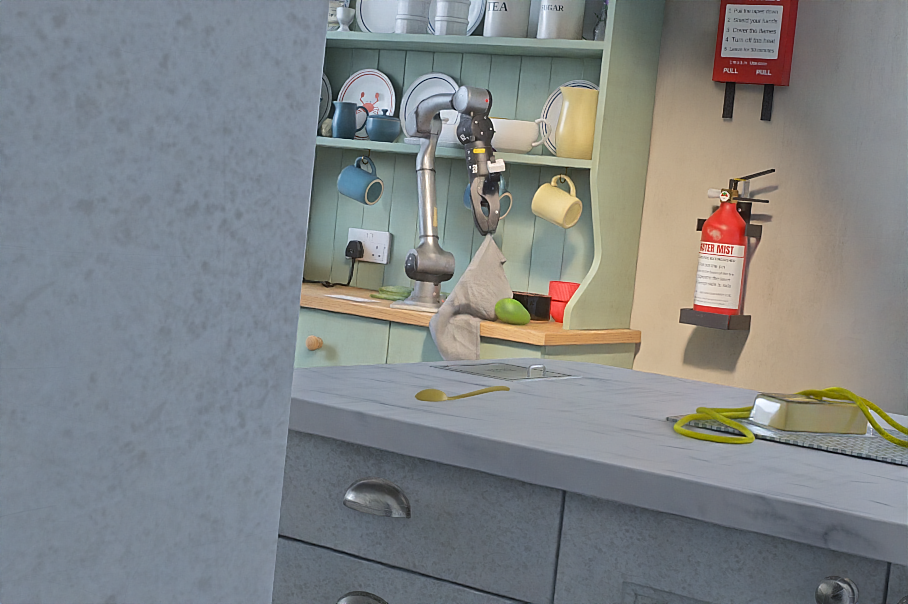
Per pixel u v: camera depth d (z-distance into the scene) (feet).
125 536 1.662
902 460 6.221
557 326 12.643
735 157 12.723
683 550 5.526
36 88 1.498
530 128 13.057
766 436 6.545
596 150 12.456
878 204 12.051
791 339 12.447
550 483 5.718
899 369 11.954
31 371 1.535
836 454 6.364
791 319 12.448
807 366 12.371
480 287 12.315
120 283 1.614
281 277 1.811
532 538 5.877
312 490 6.472
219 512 1.775
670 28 13.055
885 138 12.021
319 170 15.009
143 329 1.647
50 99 1.513
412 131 13.071
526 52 13.395
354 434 6.226
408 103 14.348
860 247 12.131
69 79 1.528
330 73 14.938
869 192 12.092
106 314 1.604
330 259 14.929
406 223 14.428
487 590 5.990
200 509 1.749
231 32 1.698
